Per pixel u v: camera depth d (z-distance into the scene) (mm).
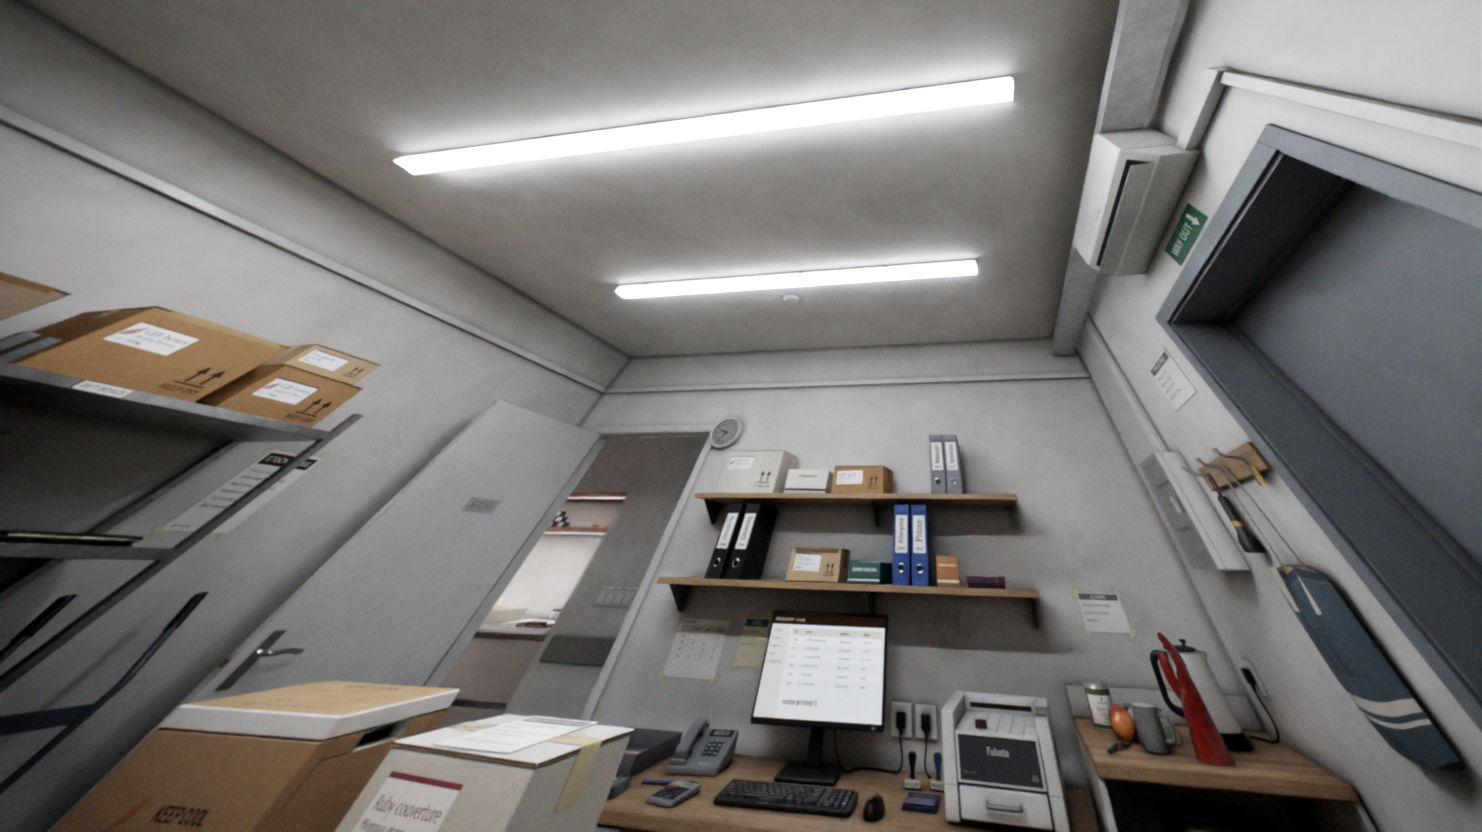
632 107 1512
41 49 1289
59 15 1300
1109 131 1356
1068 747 1346
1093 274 1997
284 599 1550
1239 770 1030
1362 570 844
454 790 540
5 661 1108
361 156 1729
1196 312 1389
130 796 543
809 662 1520
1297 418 1105
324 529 1670
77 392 1066
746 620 1752
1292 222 1032
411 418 1984
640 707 1568
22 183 1230
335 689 710
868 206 1892
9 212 1206
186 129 1517
